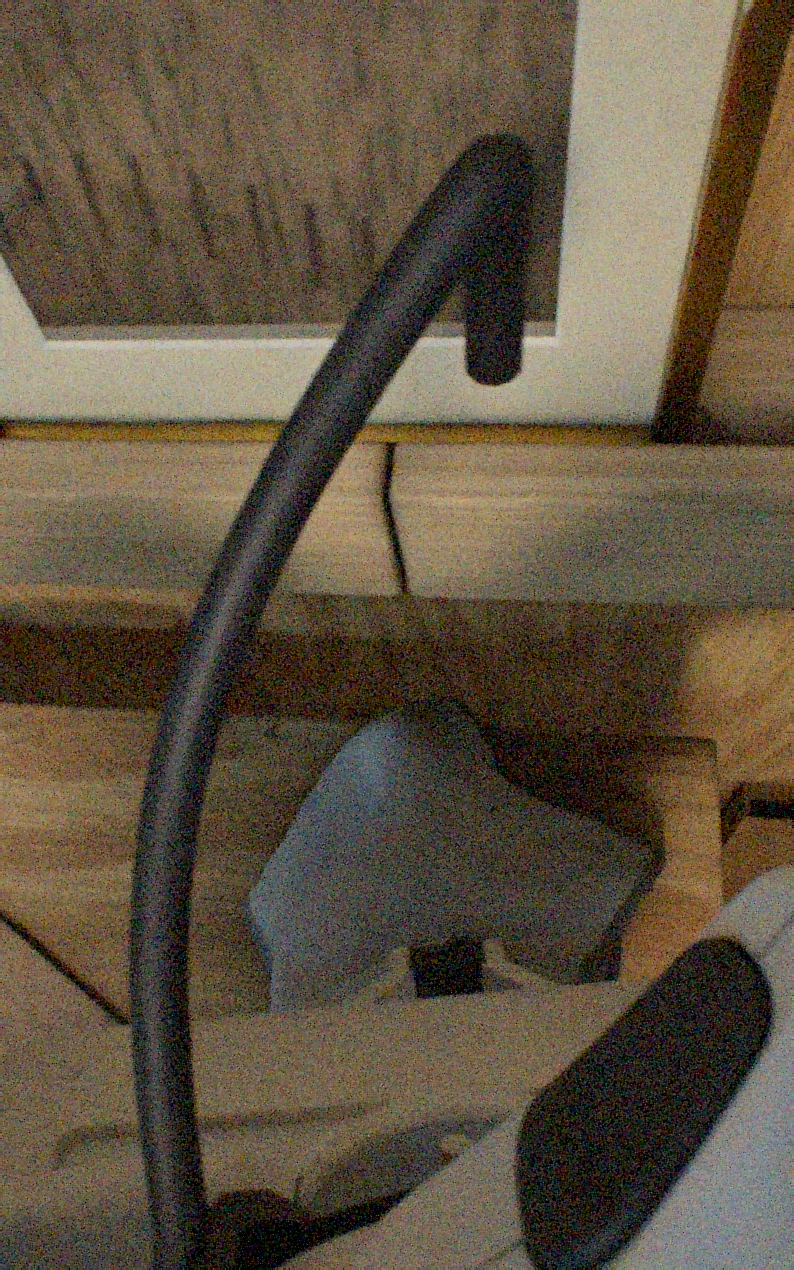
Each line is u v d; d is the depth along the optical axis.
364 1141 0.141
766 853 0.817
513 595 0.269
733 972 0.085
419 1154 0.140
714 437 0.256
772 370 0.262
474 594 0.271
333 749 0.376
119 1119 0.170
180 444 0.239
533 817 0.311
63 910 0.364
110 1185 0.137
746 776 0.736
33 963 0.353
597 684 0.575
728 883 0.907
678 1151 0.075
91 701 0.706
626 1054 0.091
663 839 0.348
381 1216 0.108
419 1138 0.140
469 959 0.238
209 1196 0.134
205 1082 0.179
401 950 0.248
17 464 0.243
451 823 0.298
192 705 0.088
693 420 0.259
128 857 0.369
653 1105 0.083
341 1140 0.144
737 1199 0.072
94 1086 0.182
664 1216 0.072
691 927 0.335
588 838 0.312
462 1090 0.144
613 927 0.287
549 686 0.586
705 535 0.228
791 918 0.085
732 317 0.271
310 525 0.241
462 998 0.201
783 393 0.259
